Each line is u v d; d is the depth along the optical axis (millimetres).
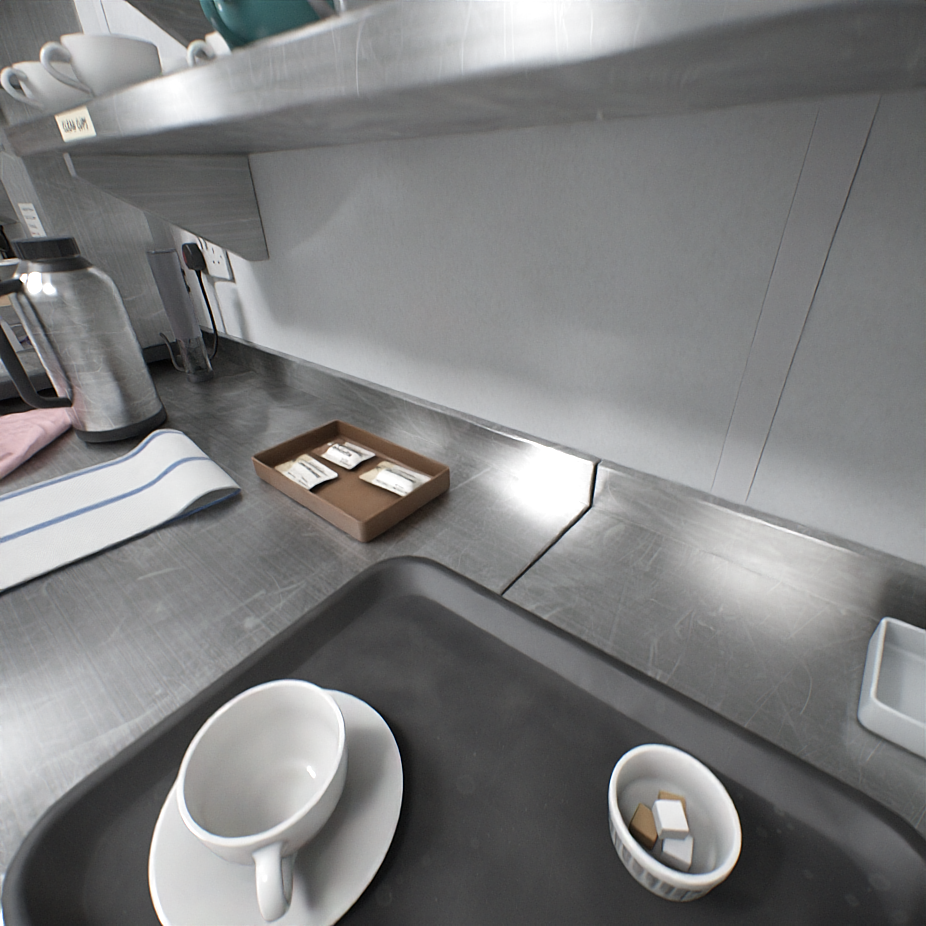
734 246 412
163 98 382
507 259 561
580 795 320
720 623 440
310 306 857
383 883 284
